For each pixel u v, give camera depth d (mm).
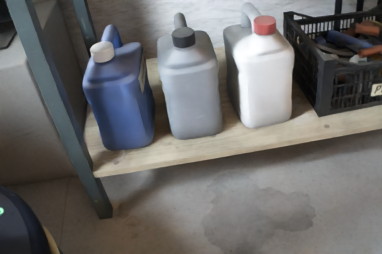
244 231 901
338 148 1064
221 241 888
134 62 824
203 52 787
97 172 866
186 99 829
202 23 1301
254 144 870
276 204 948
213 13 1281
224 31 905
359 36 1014
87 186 889
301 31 919
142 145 898
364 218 878
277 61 793
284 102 869
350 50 950
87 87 790
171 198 1005
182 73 787
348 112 913
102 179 1085
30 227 651
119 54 857
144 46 1332
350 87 869
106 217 972
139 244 907
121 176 1086
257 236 885
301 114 928
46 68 677
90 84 789
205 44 838
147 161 870
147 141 895
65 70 1154
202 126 883
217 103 852
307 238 862
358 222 872
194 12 1271
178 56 772
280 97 857
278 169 1035
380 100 911
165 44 875
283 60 795
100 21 1249
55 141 1008
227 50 907
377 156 1021
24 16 606
